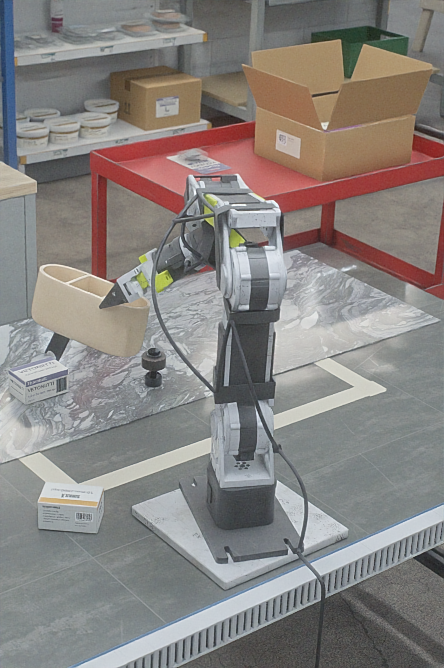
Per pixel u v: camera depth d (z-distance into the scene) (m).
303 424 2.161
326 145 3.072
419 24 8.114
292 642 2.855
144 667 1.633
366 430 2.152
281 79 3.047
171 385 2.262
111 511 1.901
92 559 1.792
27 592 1.718
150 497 1.940
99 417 2.148
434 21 8.972
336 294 2.653
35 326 2.455
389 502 1.955
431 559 2.800
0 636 1.635
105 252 3.212
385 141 3.192
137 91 5.769
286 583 1.766
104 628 1.658
